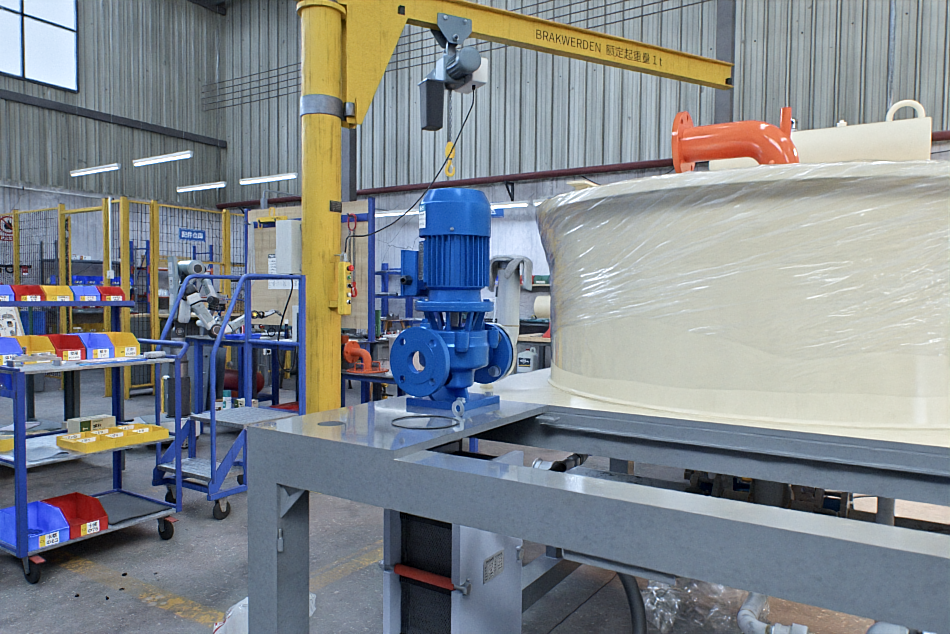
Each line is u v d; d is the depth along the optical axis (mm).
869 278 1423
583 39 5176
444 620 1521
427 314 1655
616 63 5301
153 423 4960
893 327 1422
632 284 1681
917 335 1420
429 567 1539
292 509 1393
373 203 5214
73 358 3065
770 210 1475
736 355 1517
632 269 1681
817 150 2534
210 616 2451
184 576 2794
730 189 1510
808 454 1362
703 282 1552
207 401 6038
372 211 5207
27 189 9714
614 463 3130
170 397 5125
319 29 4135
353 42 4285
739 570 882
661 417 1551
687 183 1518
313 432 1337
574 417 1639
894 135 2407
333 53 4181
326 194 4189
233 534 3284
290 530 1390
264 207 8341
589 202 1785
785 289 1468
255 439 1385
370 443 1244
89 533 2880
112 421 3294
